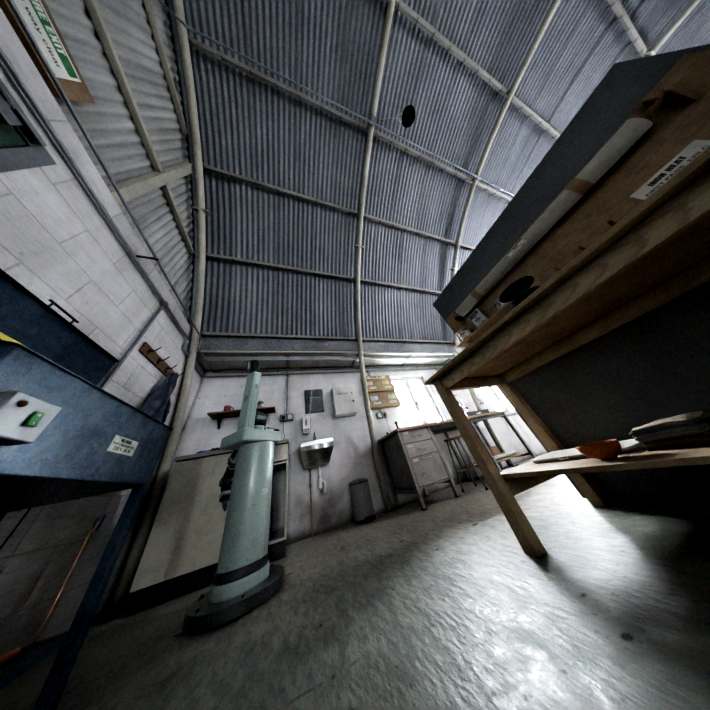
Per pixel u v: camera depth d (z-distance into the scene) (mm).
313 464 2089
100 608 1218
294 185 2779
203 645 695
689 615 396
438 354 3811
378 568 916
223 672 556
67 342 961
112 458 711
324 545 1476
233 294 2613
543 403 1221
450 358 4049
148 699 532
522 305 722
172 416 1929
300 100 2475
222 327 2498
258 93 2339
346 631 588
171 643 756
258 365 1745
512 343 800
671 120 805
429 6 2354
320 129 2660
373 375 3479
